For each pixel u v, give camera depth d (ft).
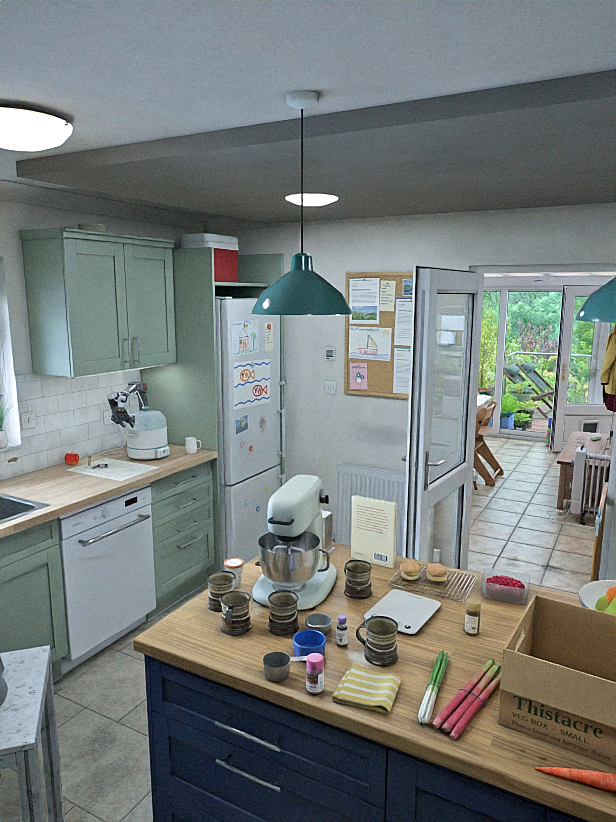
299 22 4.049
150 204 12.296
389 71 4.929
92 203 11.520
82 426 11.873
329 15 3.946
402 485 12.907
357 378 13.289
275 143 6.462
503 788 4.108
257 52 4.554
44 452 11.160
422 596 6.373
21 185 10.074
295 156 7.065
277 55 4.609
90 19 4.019
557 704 4.217
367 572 6.414
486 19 3.993
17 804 7.435
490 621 5.999
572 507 16.686
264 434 13.517
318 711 4.759
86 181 8.694
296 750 5.060
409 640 5.663
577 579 13.398
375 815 4.746
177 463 11.552
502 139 6.255
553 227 10.971
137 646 5.658
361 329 13.053
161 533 11.426
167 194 9.796
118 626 10.580
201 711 5.528
